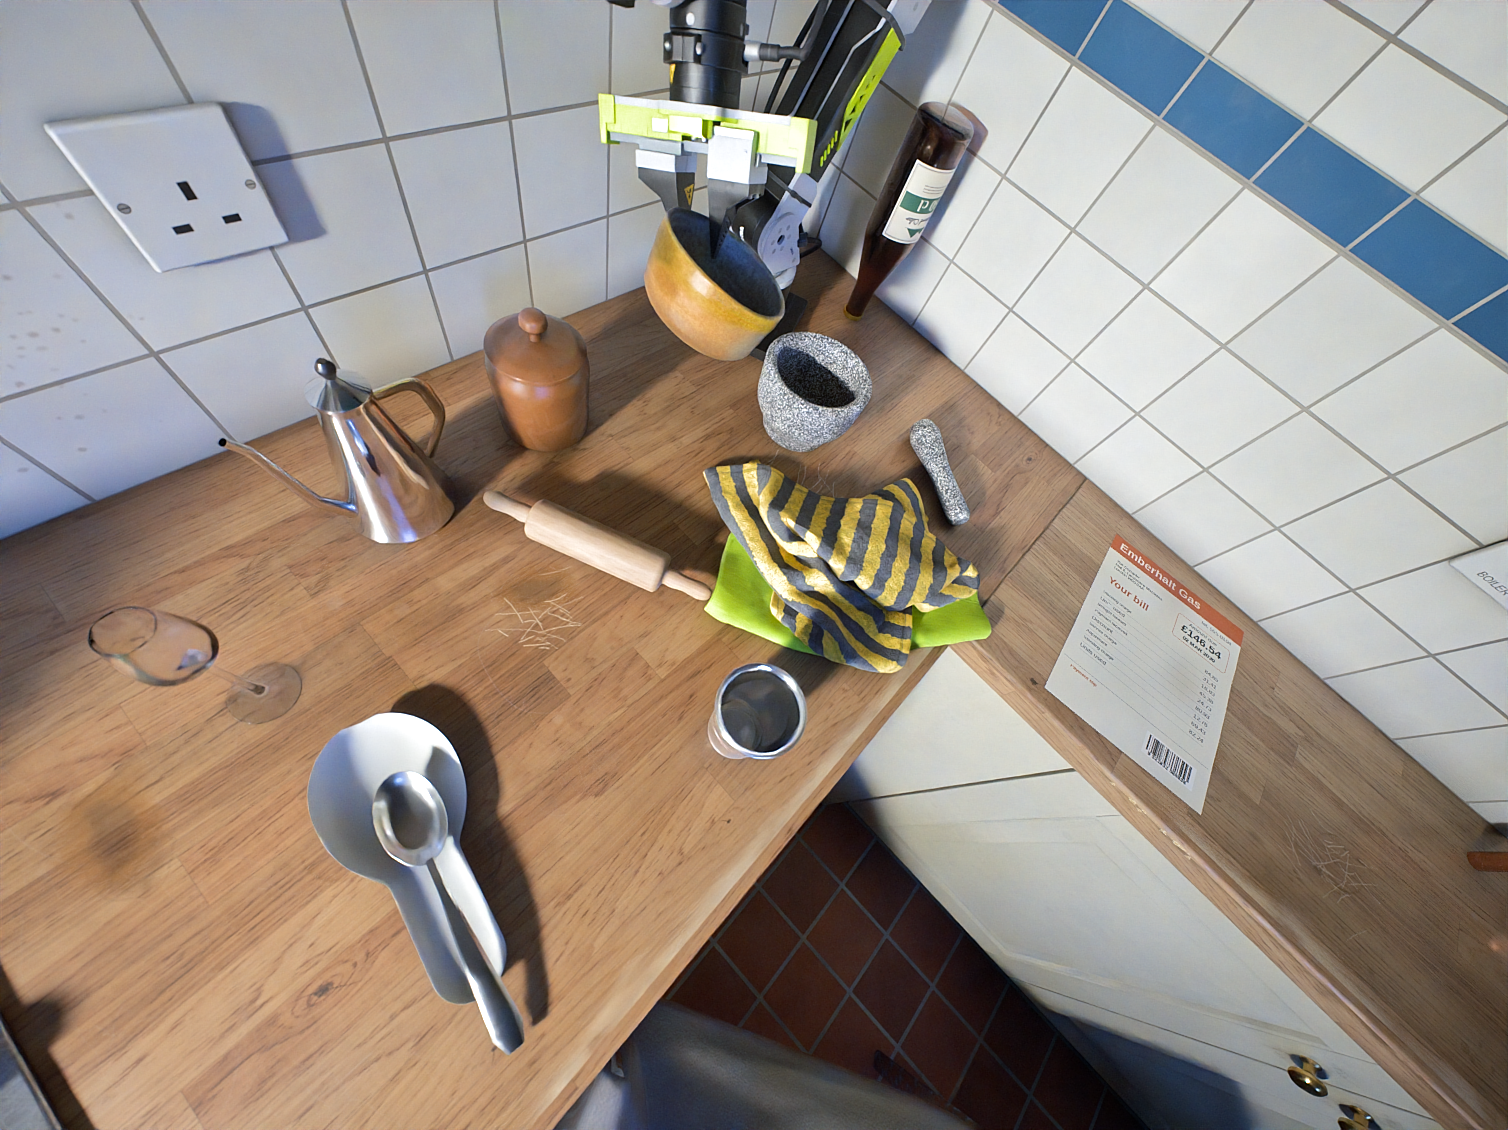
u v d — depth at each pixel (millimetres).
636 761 463
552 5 419
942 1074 1193
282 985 351
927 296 788
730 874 443
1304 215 500
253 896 366
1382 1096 607
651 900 422
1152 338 633
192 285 389
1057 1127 1203
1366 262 491
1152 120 534
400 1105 341
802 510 599
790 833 468
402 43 374
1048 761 679
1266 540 669
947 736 805
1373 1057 545
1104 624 662
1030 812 765
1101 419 721
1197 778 597
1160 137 537
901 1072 1077
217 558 452
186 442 463
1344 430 565
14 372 357
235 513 471
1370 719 702
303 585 459
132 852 361
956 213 700
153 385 417
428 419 557
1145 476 723
